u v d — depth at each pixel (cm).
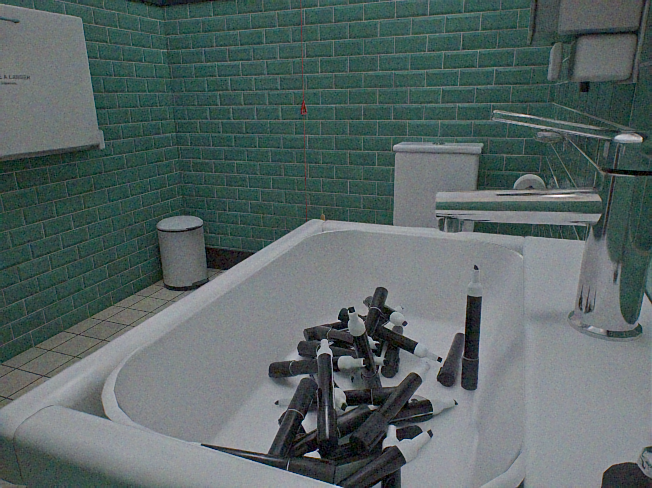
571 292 44.9
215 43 253.1
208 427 42.6
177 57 263.9
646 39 55.3
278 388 50.9
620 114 65.3
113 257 243.5
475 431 43.4
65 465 26.3
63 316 218.8
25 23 178.2
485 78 209.8
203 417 42.2
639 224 33.6
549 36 88.8
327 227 70.4
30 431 27.7
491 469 32.5
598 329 36.5
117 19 231.4
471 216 38.7
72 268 220.9
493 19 202.3
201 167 278.6
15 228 193.4
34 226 201.1
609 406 28.6
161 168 270.4
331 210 255.4
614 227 34.3
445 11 208.2
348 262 68.4
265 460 34.4
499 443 32.9
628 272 34.7
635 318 36.1
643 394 29.7
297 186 258.9
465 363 49.4
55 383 31.9
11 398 170.6
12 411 29.1
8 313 194.1
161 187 271.9
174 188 282.5
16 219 193.5
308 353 55.5
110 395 31.2
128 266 253.8
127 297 255.3
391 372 51.9
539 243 59.6
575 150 109.6
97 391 33.2
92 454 25.9
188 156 279.8
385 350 58.1
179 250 255.8
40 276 206.0
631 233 33.9
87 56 205.2
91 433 27.1
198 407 41.8
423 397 48.8
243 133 262.0
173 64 266.1
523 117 35.3
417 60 218.1
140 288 263.9
